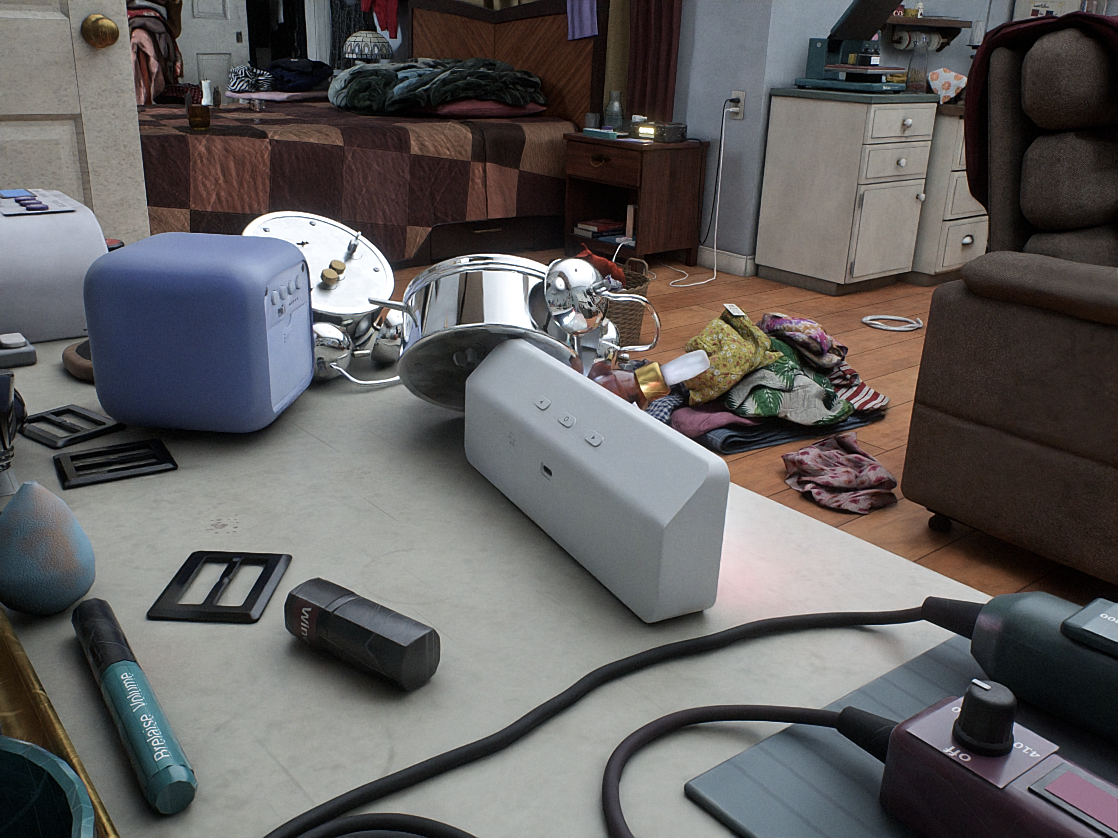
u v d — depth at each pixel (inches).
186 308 22.31
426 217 174.78
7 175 81.96
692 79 181.65
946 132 169.62
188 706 14.67
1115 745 14.30
